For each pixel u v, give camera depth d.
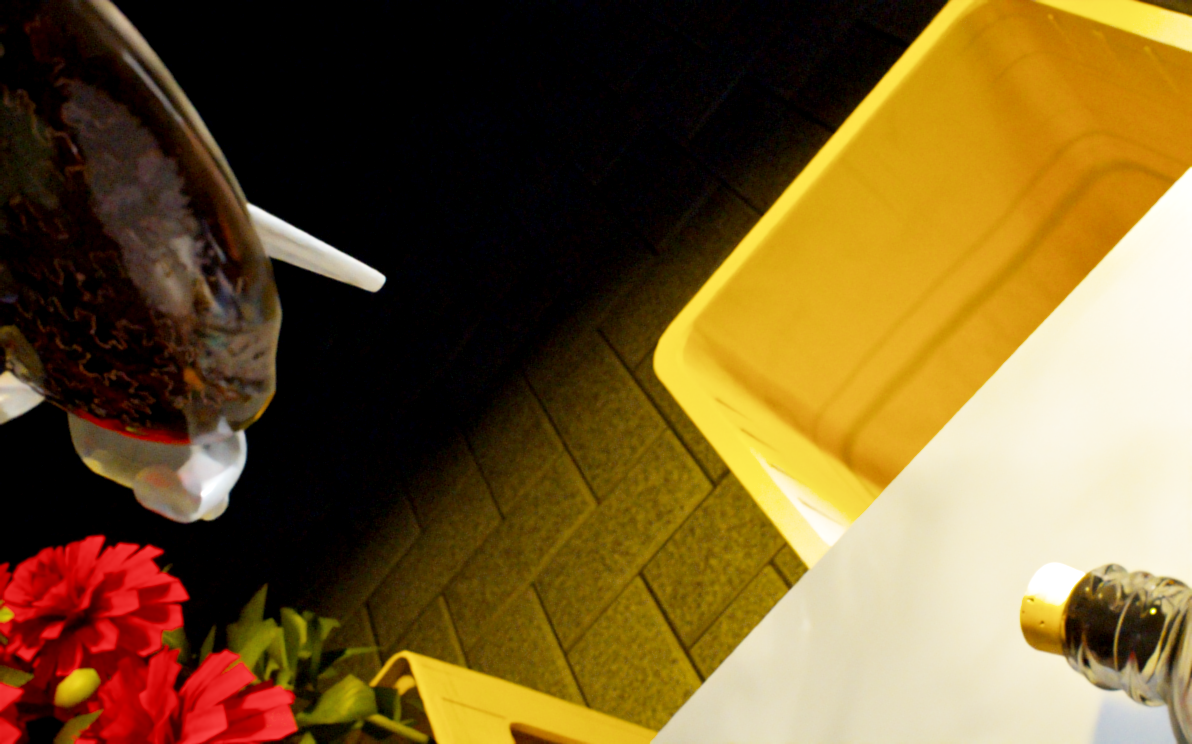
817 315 0.619
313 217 2.197
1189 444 0.218
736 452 0.528
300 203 2.330
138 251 0.116
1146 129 0.557
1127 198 0.639
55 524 2.447
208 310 0.120
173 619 0.555
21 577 0.537
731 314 0.603
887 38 1.228
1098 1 0.504
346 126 2.354
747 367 0.620
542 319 1.444
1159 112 0.527
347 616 1.438
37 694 0.587
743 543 1.018
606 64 1.657
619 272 1.370
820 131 1.224
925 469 0.257
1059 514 0.229
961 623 0.233
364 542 1.494
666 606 1.049
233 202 0.113
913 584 0.245
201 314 0.120
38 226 0.118
